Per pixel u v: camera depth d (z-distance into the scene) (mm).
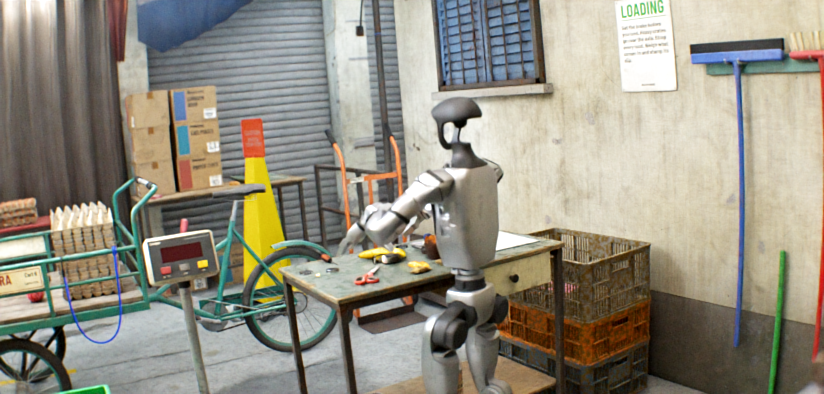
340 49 6018
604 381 2547
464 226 1811
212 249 2129
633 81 2718
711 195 2461
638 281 2612
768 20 2108
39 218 4377
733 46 2207
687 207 2573
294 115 6057
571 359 2541
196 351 2143
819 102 1985
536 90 3165
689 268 2598
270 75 5899
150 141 4712
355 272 2151
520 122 3409
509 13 3338
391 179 4455
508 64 3410
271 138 5966
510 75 3383
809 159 2054
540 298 2672
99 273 2656
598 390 2534
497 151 3607
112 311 2564
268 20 5837
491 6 3427
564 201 3210
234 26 5671
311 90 6129
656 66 2597
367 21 6394
